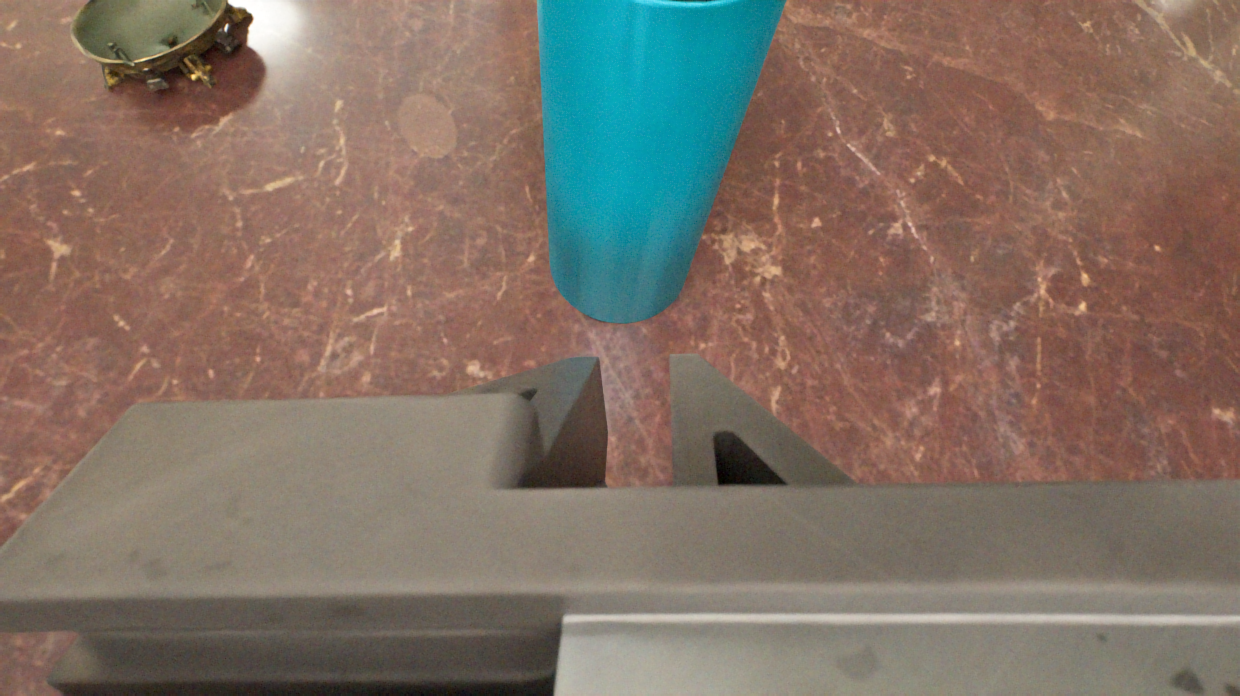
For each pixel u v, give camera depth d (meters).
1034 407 0.332
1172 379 0.345
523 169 0.359
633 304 0.308
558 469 0.058
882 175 0.380
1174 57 0.438
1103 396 0.338
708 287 0.341
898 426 0.321
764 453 0.076
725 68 0.179
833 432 0.317
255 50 0.373
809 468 0.073
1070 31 0.439
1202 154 0.407
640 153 0.206
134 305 0.310
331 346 0.311
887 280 0.353
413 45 0.385
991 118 0.404
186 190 0.335
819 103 0.396
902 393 0.328
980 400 0.331
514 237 0.342
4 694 0.249
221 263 0.322
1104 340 0.350
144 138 0.345
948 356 0.338
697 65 0.174
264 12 0.384
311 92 0.365
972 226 0.371
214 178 0.339
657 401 0.315
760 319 0.337
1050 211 0.380
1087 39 0.438
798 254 0.354
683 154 0.209
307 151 0.351
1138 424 0.333
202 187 0.337
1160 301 0.363
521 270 0.335
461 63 0.383
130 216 0.327
